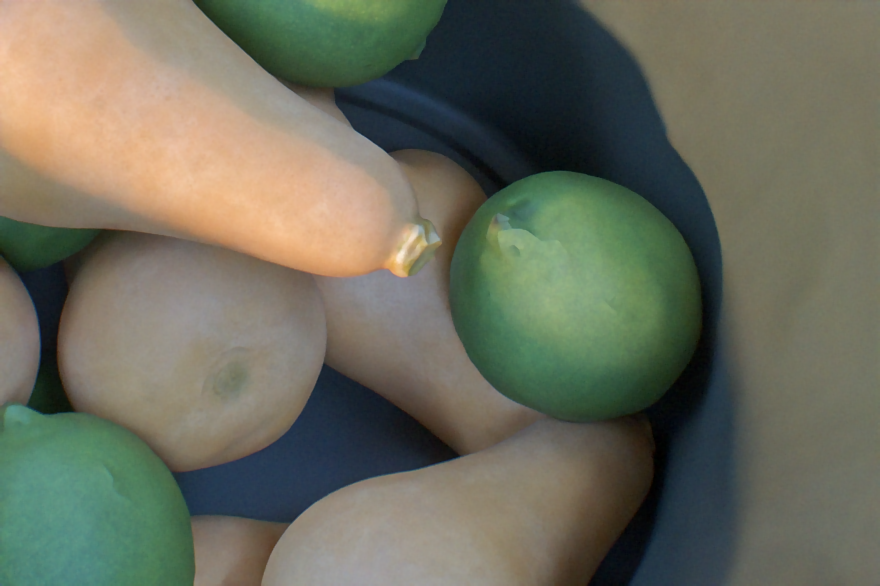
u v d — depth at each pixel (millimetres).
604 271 388
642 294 391
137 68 357
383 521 372
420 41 416
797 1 345
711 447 401
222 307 396
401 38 406
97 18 357
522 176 517
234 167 359
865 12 320
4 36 352
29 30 352
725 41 382
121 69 356
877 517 279
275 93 371
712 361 416
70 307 410
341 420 485
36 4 354
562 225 395
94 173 358
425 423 458
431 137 518
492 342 399
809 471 324
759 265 385
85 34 355
